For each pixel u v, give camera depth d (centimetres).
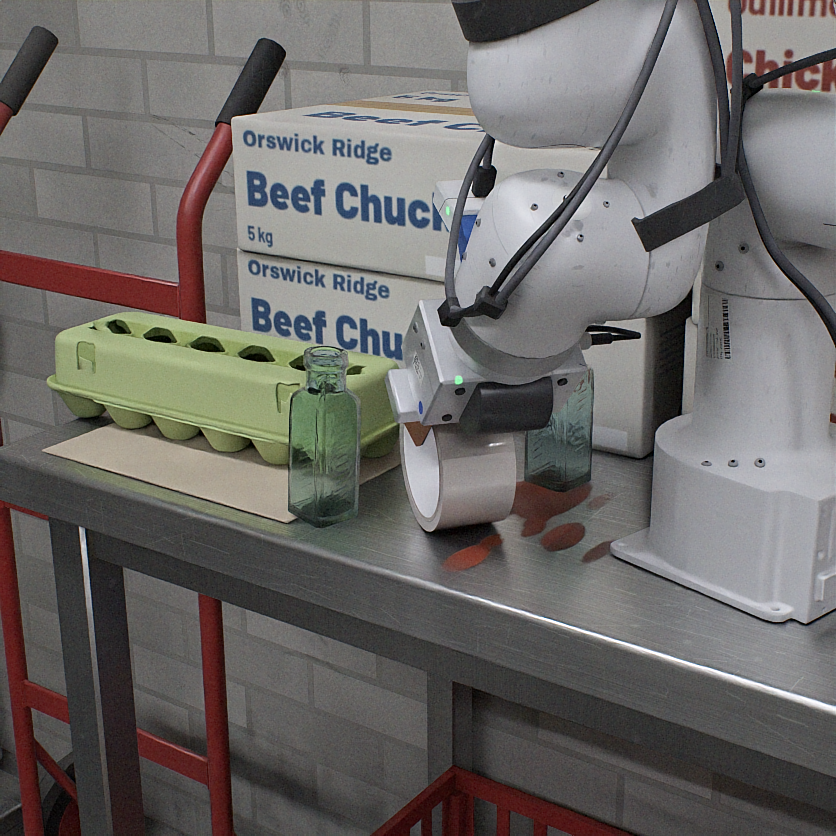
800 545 77.3
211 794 157.1
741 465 80.4
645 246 70.7
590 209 69.6
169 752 160.8
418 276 109.2
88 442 106.3
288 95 156.8
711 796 150.4
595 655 77.8
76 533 106.2
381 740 177.4
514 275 68.8
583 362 80.3
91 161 178.2
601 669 77.9
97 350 106.5
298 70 155.0
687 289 73.7
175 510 95.0
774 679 72.7
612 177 75.3
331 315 115.6
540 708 85.6
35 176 185.2
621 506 94.4
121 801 115.2
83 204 181.4
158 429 108.9
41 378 196.6
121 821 115.7
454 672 88.8
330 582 88.3
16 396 201.0
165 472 100.3
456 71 143.2
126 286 143.5
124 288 143.8
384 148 107.9
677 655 75.2
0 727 228.1
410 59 146.1
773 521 77.5
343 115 117.0
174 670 197.8
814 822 143.8
